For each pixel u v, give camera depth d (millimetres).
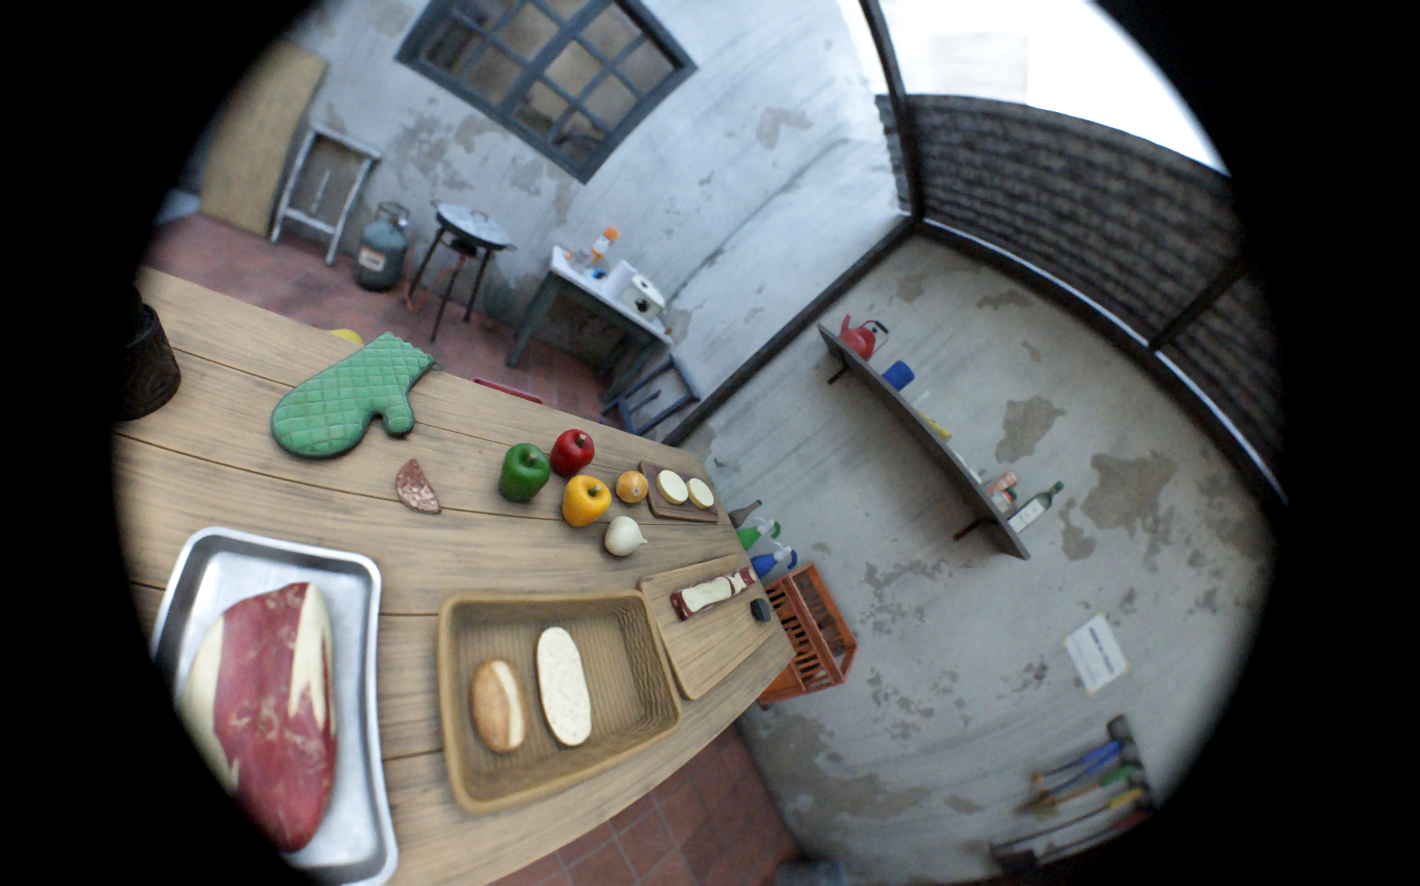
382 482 246
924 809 431
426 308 1252
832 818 602
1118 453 415
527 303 1773
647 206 1583
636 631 369
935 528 825
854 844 485
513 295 1677
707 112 1163
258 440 119
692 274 2145
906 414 855
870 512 997
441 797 94
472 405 438
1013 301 729
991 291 794
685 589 477
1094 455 480
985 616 622
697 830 540
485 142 872
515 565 336
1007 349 742
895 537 911
